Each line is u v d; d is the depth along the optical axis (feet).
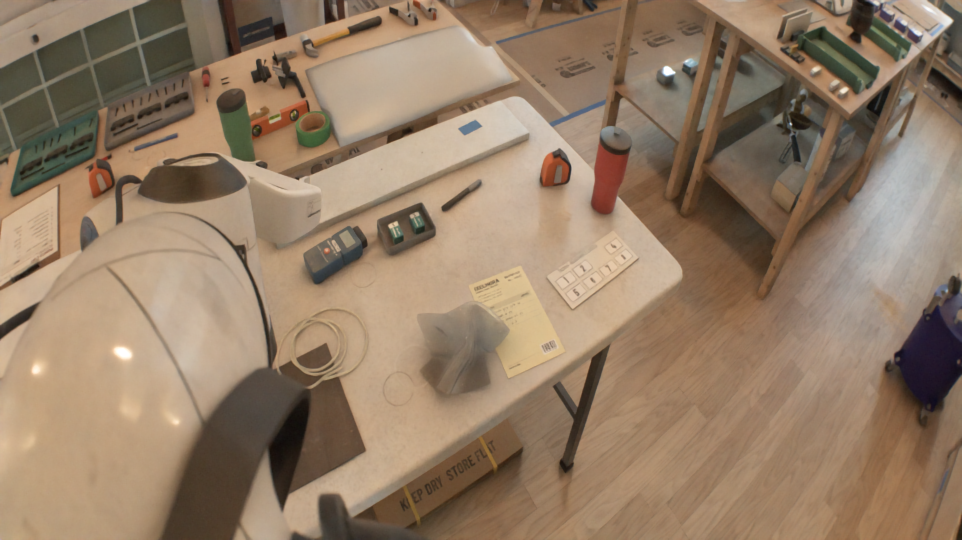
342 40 6.015
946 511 3.983
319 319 3.447
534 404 5.920
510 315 3.545
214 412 0.419
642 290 3.705
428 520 5.024
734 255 7.513
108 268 0.480
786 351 6.328
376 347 3.354
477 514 5.077
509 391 3.167
